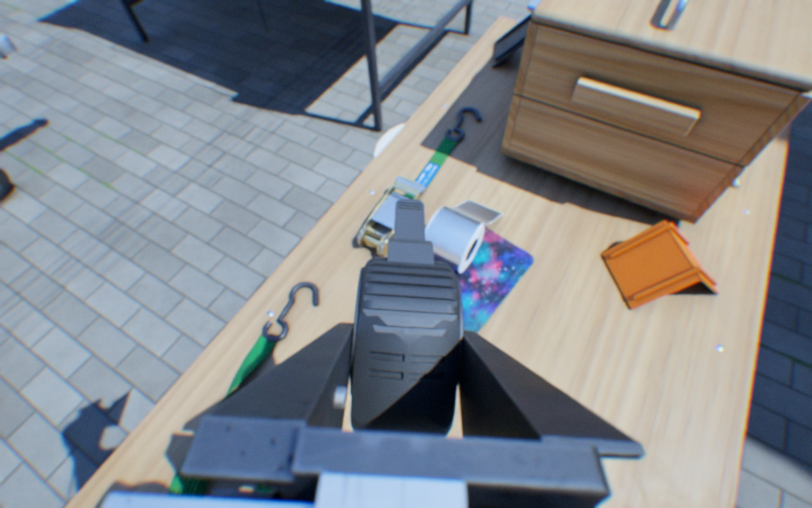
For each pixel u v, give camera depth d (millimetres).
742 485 1078
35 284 1487
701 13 473
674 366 501
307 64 2194
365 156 1797
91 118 2000
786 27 452
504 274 576
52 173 1799
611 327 531
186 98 2064
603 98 507
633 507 423
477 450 69
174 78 2161
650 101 484
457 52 2213
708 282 516
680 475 437
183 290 1454
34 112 2039
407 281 163
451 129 749
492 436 108
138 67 2228
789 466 1099
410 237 195
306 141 1861
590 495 68
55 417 1228
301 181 1726
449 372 155
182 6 2585
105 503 64
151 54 2294
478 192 664
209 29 2422
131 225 1624
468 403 141
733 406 474
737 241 597
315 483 68
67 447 1180
